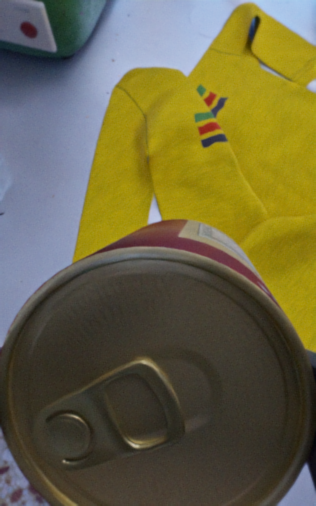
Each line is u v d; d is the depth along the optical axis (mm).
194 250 101
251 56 535
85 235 453
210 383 103
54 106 513
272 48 539
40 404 110
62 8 464
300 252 431
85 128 502
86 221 459
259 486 106
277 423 103
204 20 559
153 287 101
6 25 482
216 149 469
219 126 475
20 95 519
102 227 456
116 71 531
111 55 540
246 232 446
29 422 111
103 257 99
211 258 97
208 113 476
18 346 108
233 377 102
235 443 105
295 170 477
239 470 106
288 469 102
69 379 108
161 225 166
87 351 106
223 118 489
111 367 106
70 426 108
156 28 555
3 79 528
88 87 523
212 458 106
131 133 497
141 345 104
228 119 488
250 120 491
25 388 109
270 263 431
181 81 492
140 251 98
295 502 369
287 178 473
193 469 107
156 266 101
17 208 467
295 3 569
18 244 453
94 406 106
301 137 492
